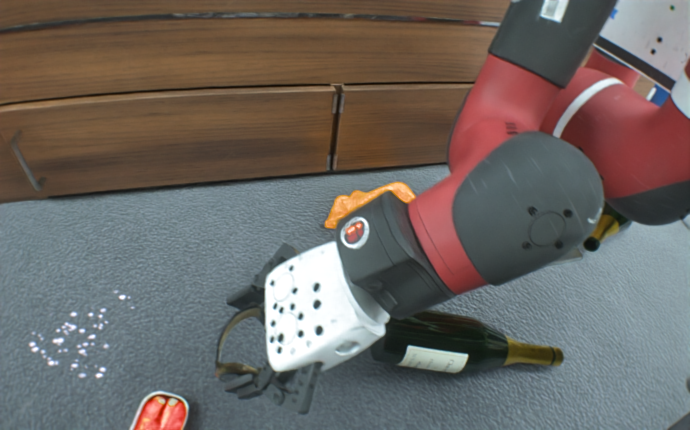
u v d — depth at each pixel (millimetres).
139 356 513
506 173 233
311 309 299
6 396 431
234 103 649
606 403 524
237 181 804
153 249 652
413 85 730
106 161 662
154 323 553
